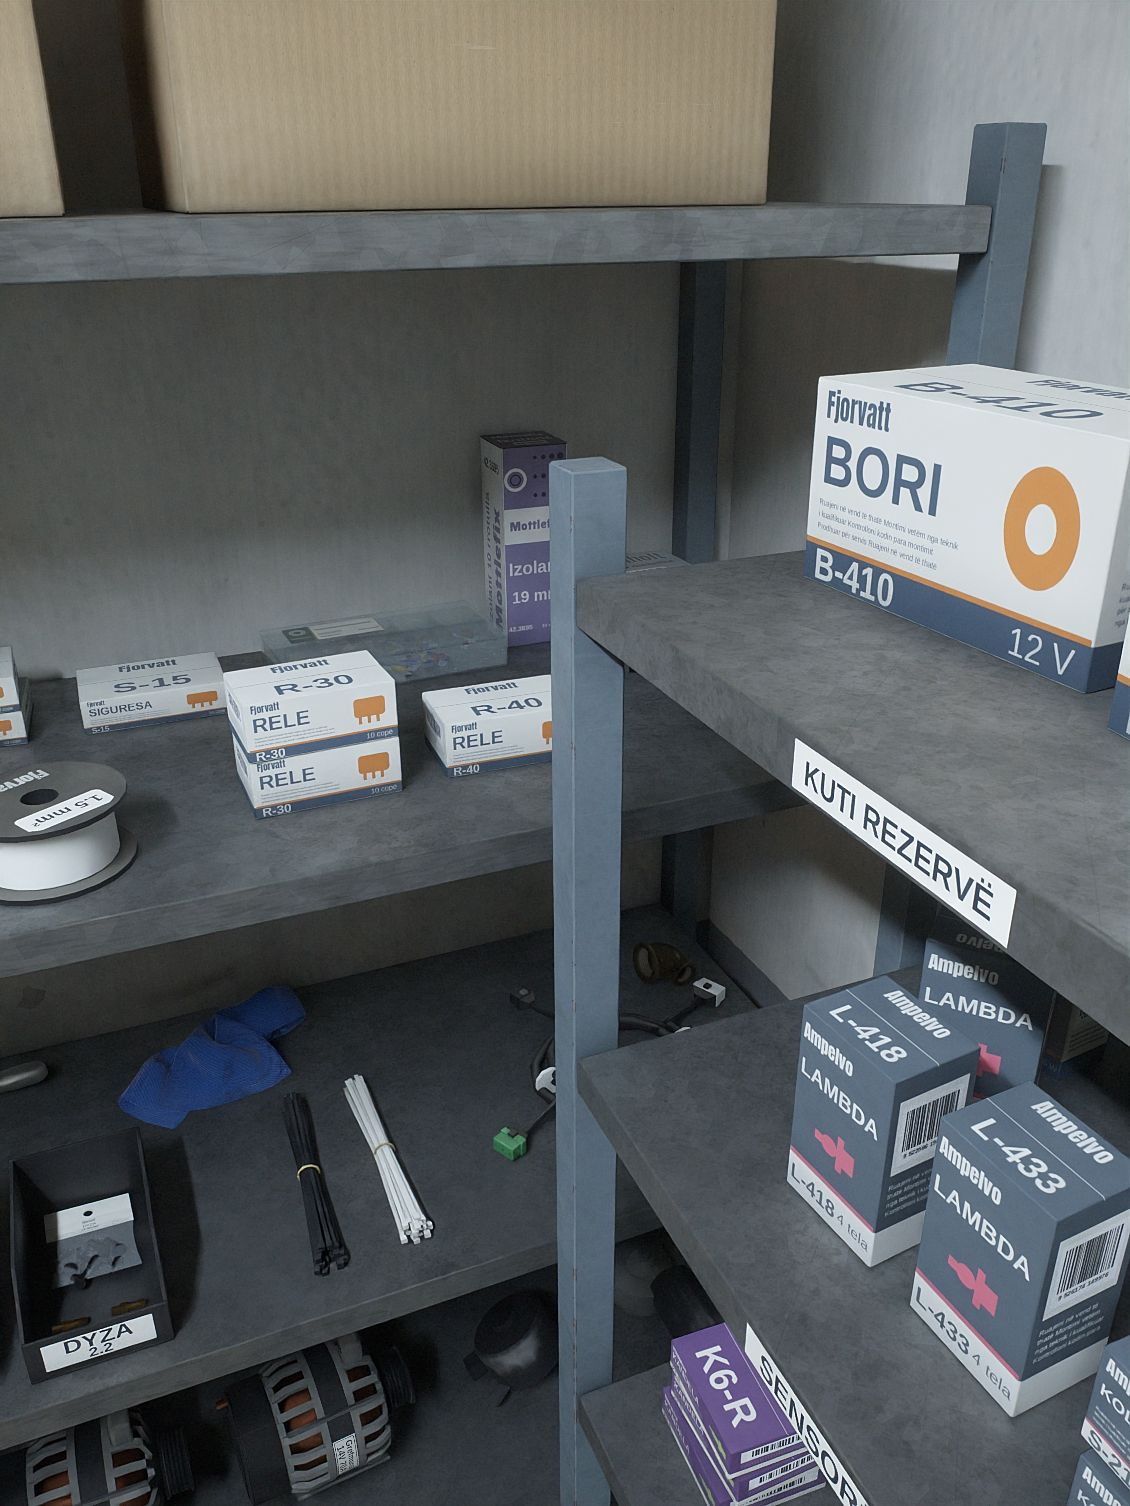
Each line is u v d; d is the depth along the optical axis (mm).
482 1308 1445
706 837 1516
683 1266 1430
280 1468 1155
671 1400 939
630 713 1045
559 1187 916
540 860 873
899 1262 672
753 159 801
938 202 965
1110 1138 758
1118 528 498
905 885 1035
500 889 1425
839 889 1271
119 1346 923
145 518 1110
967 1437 577
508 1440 1291
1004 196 808
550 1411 1322
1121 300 819
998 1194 563
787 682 544
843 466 639
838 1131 668
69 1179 1044
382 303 1118
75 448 1064
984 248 820
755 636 600
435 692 973
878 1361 615
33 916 760
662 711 1049
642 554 1277
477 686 984
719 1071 819
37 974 1241
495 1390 1327
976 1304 593
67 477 1071
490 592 1217
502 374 1188
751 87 782
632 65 749
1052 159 853
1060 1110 594
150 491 1103
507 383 1193
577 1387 973
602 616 664
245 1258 1015
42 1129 1156
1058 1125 585
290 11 669
